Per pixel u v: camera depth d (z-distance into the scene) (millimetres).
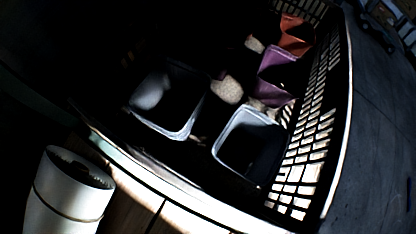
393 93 826
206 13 364
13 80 165
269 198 318
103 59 228
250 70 473
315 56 482
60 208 180
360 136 675
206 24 394
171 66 303
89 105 245
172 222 326
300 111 411
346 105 211
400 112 764
